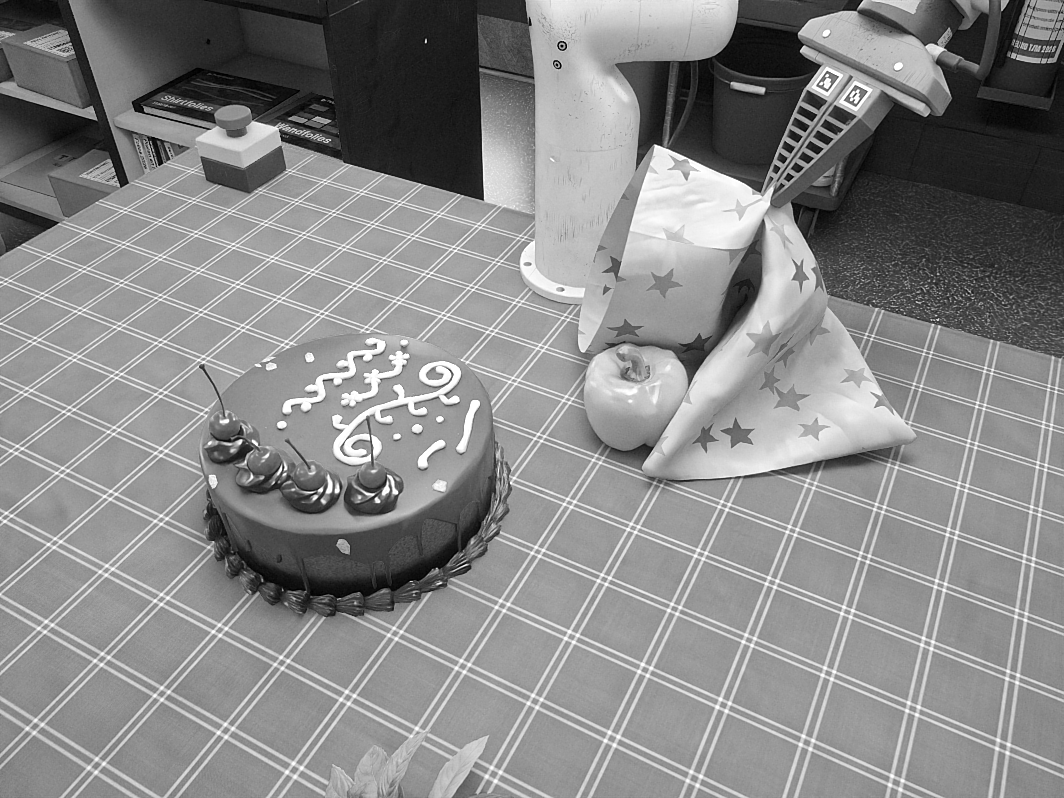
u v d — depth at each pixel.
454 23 1.865
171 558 0.646
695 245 0.651
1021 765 0.533
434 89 1.876
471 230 0.980
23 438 0.738
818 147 0.642
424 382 0.673
